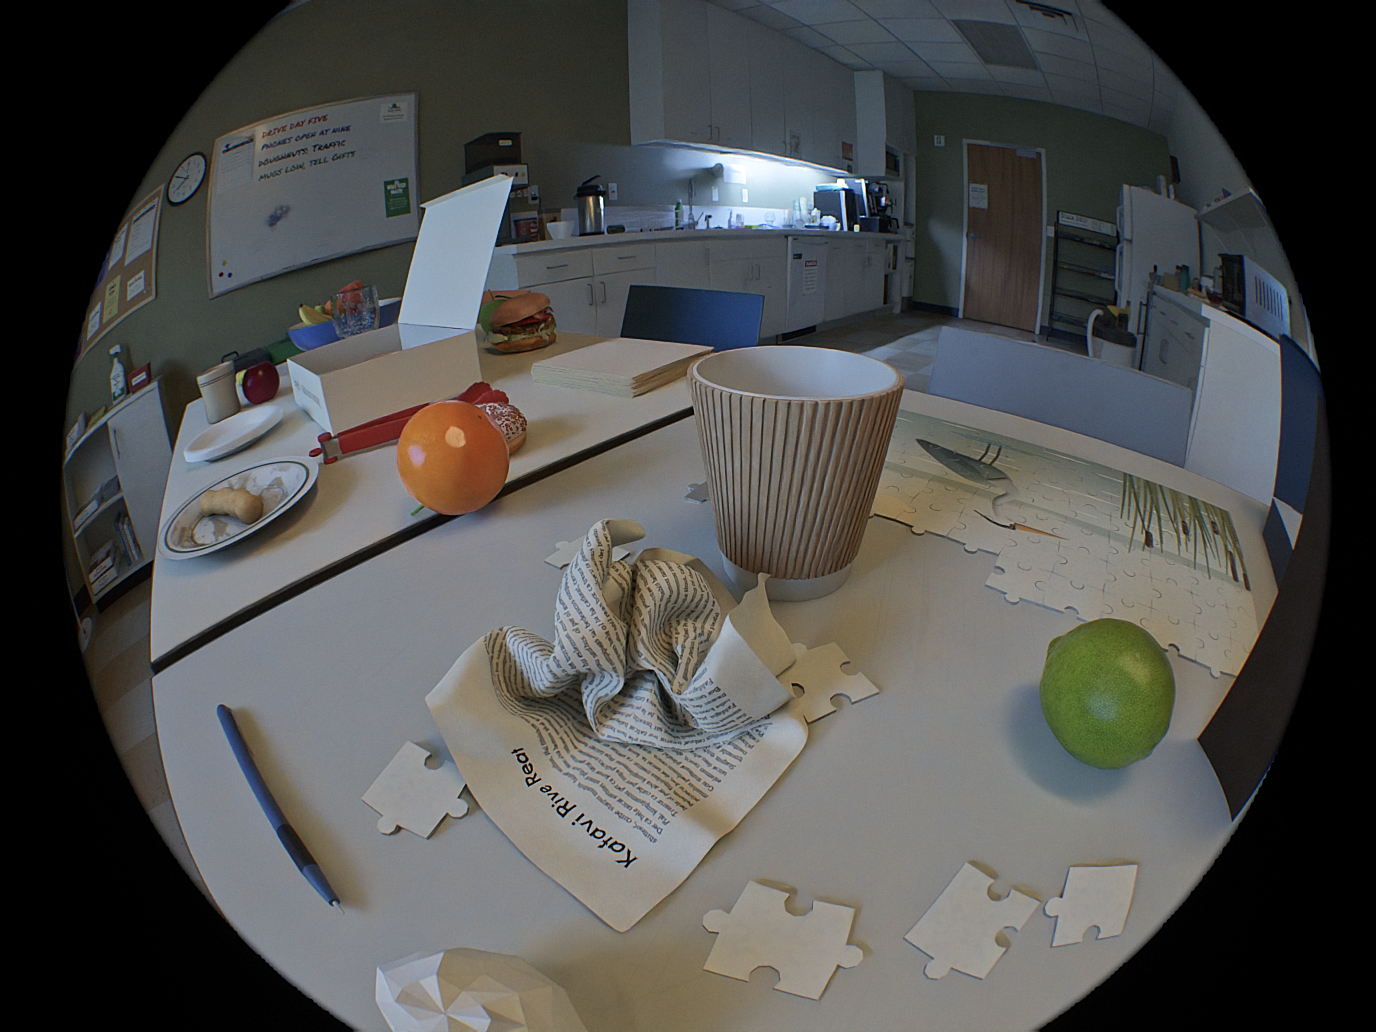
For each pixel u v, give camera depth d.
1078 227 4.316
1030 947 0.098
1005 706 0.199
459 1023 0.067
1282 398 0.241
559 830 0.159
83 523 0.983
